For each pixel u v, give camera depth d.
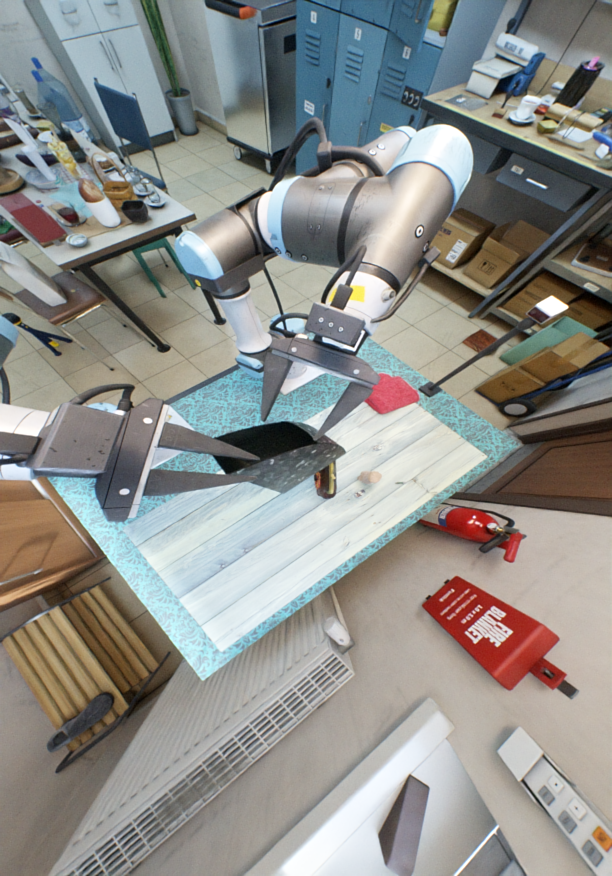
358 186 0.155
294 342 0.219
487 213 1.636
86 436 0.094
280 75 1.783
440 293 1.890
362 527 0.582
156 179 1.536
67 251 0.971
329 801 0.361
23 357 1.664
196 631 0.513
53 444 0.086
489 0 1.033
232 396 0.688
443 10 1.067
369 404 0.673
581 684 0.340
